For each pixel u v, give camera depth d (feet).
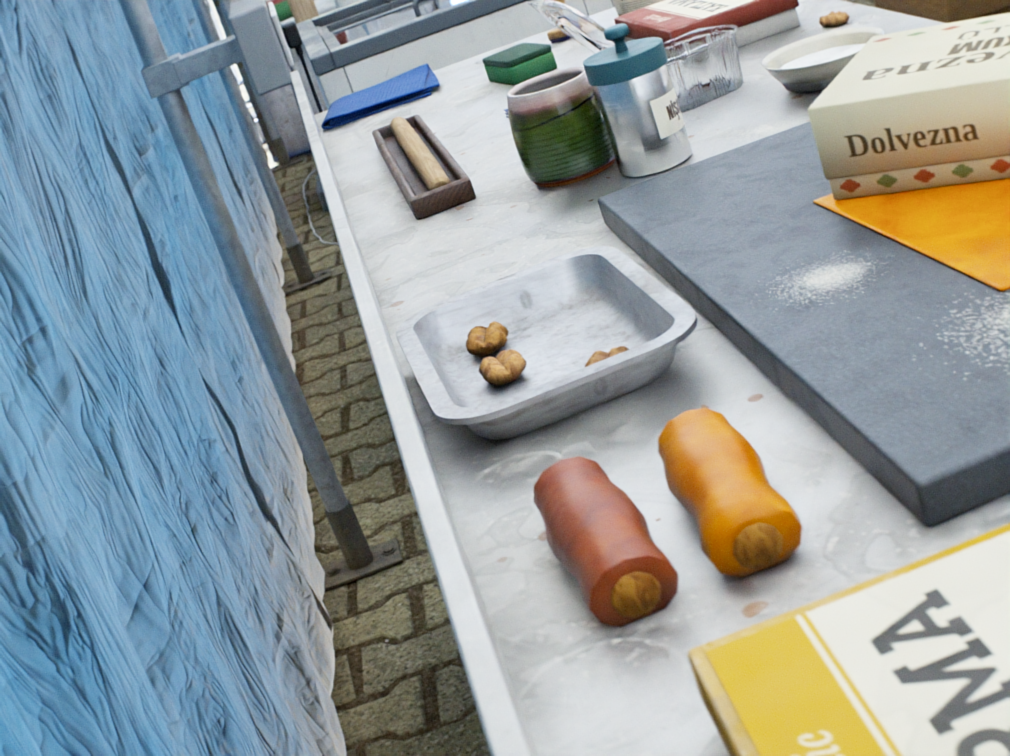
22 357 3.835
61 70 6.126
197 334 7.423
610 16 6.702
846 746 1.433
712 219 3.283
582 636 2.054
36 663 2.971
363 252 4.288
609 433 2.631
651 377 2.739
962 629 1.540
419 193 4.612
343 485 9.941
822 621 1.643
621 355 2.679
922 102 2.908
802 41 4.536
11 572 3.026
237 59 7.536
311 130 5.113
